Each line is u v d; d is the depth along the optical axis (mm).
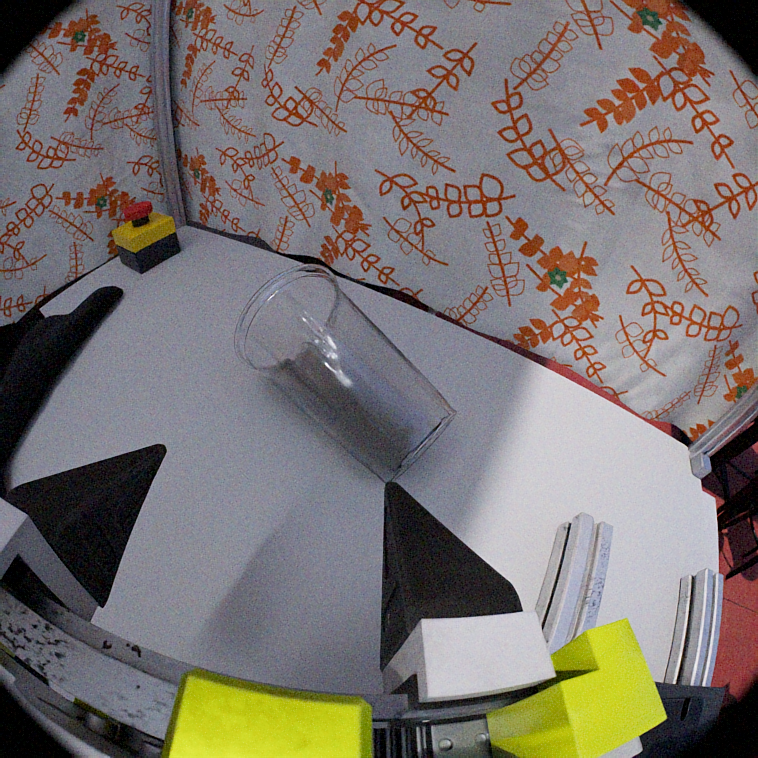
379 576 171
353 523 191
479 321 324
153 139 326
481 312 316
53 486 59
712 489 1235
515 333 319
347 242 341
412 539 78
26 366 192
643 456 247
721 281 167
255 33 209
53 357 213
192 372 252
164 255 361
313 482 206
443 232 287
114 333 271
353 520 192
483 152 219
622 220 200
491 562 181
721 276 165
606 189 191
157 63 234
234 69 250
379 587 166
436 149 241
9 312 246
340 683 126
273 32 197
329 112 253
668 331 223
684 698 71
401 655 51
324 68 223
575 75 142
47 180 222
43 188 223
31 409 184
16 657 67
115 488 72
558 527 196
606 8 90
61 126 194
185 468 197
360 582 167
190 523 173
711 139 113
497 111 190
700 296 187
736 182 117
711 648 97
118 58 198
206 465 201
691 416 260
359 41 185
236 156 338
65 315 269
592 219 213
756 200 111
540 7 113
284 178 322
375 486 210
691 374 227
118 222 356
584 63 132
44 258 274
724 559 936
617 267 227
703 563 170
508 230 250
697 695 73
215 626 136
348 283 362
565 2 101
